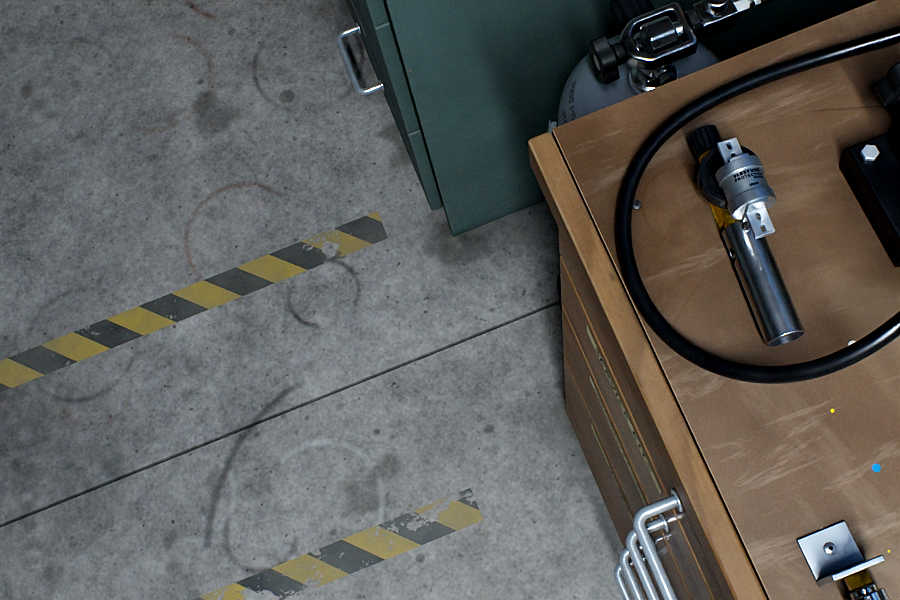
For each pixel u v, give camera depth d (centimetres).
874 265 73.6
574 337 107.0
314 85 185.6
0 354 176.4
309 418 167.8
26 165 186.7
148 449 169.0
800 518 69.1
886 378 71.2
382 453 165.0
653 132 77.4
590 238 76.4
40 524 167.1
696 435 71.4
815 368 67.2
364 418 166.9
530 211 174.5
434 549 159.8
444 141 144.8
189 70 189.1
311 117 183.8
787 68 77.5
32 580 164.6
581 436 142.1
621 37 99.3
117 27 193.3
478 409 165.5
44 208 183.8
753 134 77.4
